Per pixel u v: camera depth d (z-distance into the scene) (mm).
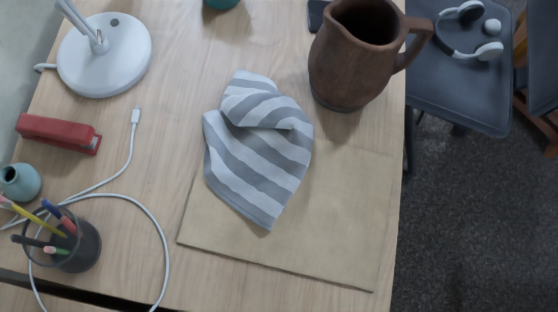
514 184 1390
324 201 615
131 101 667
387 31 555
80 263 553
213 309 580
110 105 666
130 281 591
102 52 661
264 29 702
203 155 636
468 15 993
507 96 981
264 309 579
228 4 701
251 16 710
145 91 672
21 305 581
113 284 590
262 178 603
